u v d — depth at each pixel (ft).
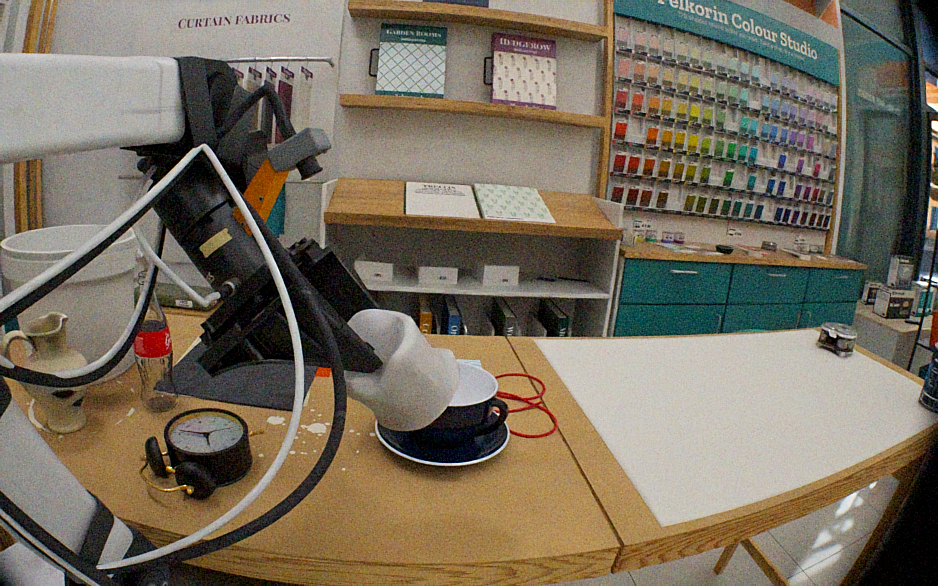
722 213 7.729
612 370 2.482
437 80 6.902
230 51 6.886
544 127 7.412
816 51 7.201
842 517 3.620
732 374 2.371
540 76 7.008
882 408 1.694
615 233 6.305
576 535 1.234
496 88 6.965
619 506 1.358
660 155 7.587
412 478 1.524
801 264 6.695
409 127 7.295
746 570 3.338
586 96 7.359
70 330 1.659
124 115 0.774
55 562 0.520
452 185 7.247
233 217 1.085
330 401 2.016
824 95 7.562
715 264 6.611
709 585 3.278
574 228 6.247
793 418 1.793
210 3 6.703
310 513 1.287
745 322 6.844
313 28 6.920
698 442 1.708
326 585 1.128
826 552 3.163
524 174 7.526
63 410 1.344
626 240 6.895
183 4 6.707
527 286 6.865
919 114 7.966
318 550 1.132
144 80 0.801
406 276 7.008
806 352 2.632
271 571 1.111
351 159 7.328
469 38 7.098
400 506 1.370
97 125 0.712
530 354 2.693
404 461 1.623
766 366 2.451
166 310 6.628
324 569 1.115
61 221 7.185
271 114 6.836
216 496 1.282
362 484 1.467
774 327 6.921
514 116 6.896
